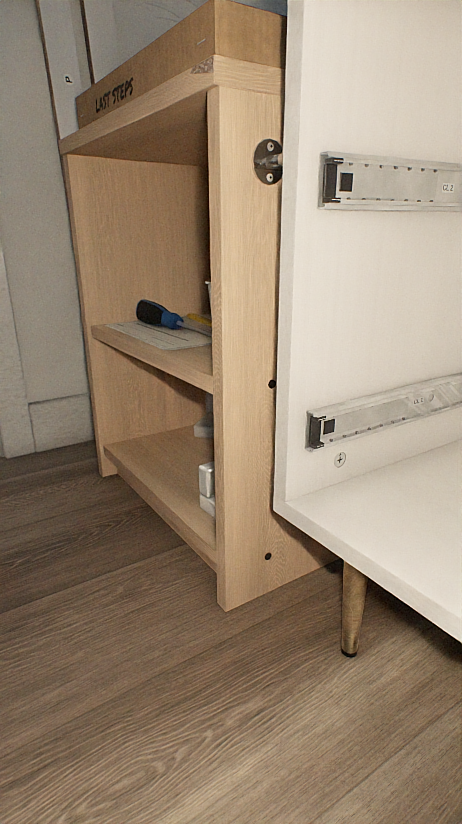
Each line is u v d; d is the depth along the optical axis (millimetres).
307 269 363
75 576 590
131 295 769
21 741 401
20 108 779
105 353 773
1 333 839
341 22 321
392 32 345
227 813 351
